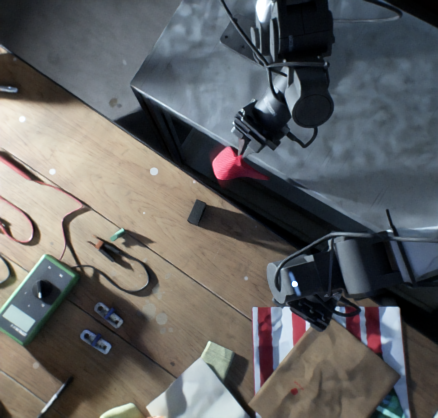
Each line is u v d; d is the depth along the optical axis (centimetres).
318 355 95.1
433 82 102.9
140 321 96.5
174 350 95.7
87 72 195.3
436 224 99.2
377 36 104.3
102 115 102.1
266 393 94.1
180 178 100.1
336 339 95.4
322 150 101.4
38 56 196.3
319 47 71.8
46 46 196.7
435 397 94.2
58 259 98.3
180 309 96.7
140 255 98.2
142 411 94.5
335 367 94.7
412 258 62.3
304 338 95.4
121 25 197.6
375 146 101.4
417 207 99.7
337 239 66.9
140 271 97.7
